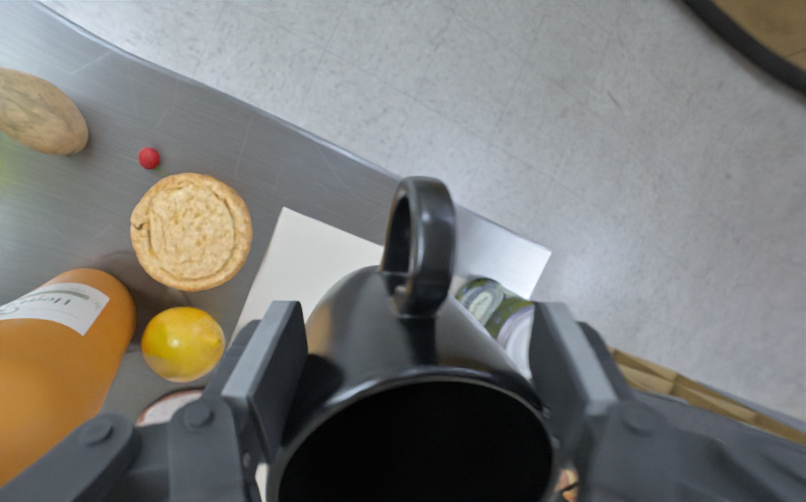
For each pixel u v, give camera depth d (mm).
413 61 1249
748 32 1508
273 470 96
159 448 73
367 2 1159
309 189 354
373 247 383
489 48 1314
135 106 294
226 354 97
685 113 1669
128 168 304
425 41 1244
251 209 343
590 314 1768
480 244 423
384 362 96
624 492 57
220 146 323
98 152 293
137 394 350
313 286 374
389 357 97
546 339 99
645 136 1622
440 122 1327
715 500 62
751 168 1895
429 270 101
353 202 369
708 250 1956
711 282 2034
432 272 101
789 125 1872
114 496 69
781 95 1801
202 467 64
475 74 1322
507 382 97
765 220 2035
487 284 406
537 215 1542
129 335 303
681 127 1681
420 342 103
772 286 2210
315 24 1133
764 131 1844
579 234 1632
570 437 81
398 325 112
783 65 1696
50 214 293
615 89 1515
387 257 156
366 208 374
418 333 107
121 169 302
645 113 1593
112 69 282
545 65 1393
